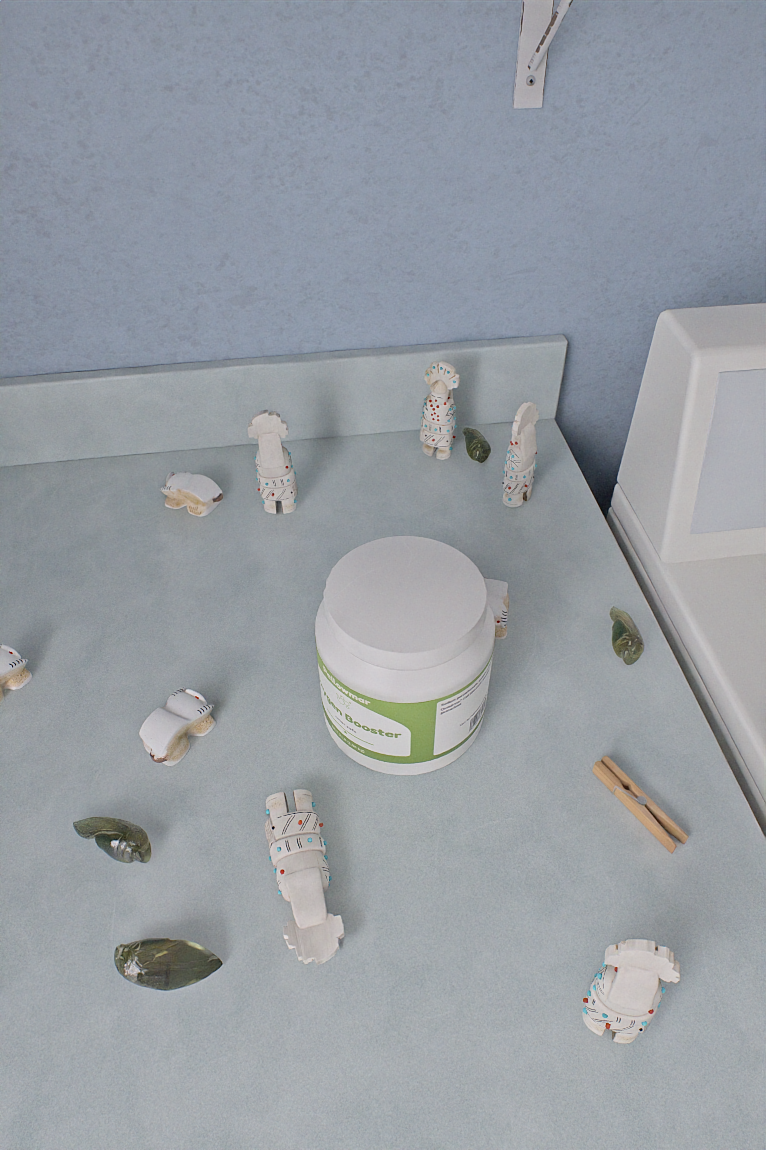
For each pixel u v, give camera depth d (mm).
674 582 646
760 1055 411
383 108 616
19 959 450
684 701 574
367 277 713
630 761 539
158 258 675
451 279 725
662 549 654
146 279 687
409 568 497
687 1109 395
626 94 631
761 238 735
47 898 475
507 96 621
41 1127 392
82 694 583
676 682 586
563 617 633
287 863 467
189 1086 405
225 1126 392
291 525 715
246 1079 407
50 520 723
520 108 625
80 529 714
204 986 439
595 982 400
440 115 625
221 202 650
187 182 635
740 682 573
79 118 592
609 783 519
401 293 728
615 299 761
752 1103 396
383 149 638
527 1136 388
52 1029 424
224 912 469
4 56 558
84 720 567
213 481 726
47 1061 413
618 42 604
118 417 759
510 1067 410
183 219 655
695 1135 387
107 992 437
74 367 736
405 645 452
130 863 491
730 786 524
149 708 574
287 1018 427
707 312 605
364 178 652
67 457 783
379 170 649
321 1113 396
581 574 667
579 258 726
